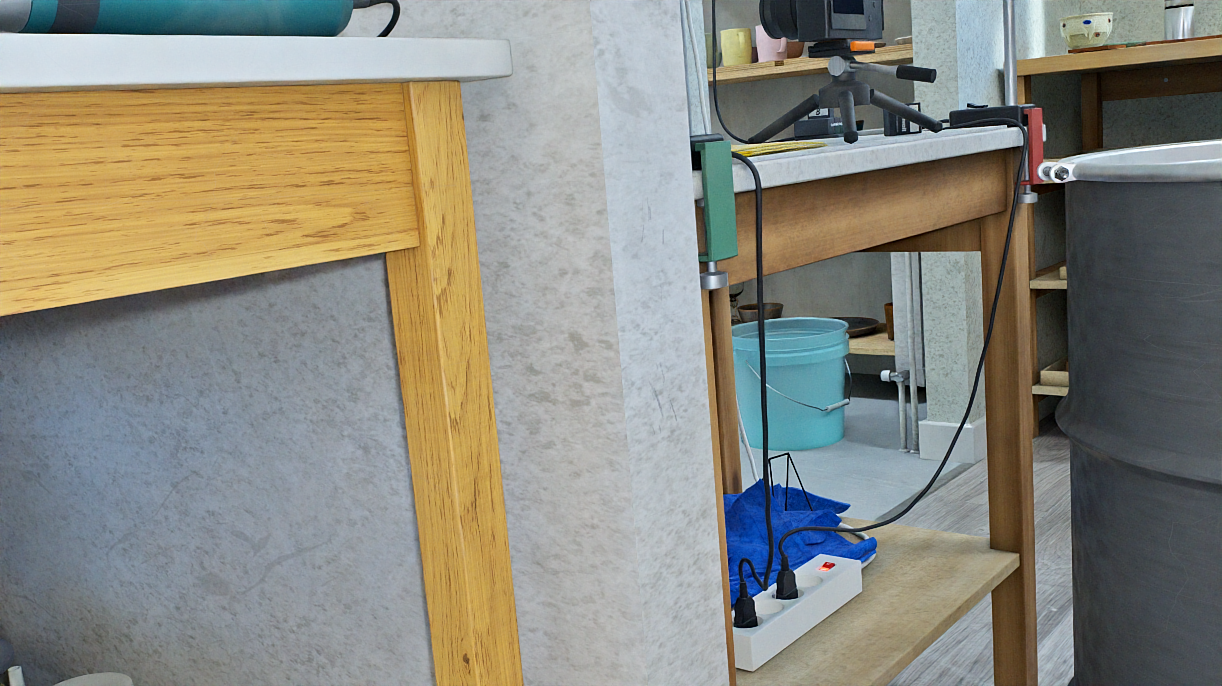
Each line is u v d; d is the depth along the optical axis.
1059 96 3.048
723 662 0.927
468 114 0.855
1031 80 2.890
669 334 0.852
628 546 0.838
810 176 1.037
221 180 0.666
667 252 0.846
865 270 3.668
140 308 1.185
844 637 1.342
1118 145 3.142
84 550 1.362
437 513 0.824
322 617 1.090
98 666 1.397
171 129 0.641
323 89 0.717
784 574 1.363
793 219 1.072
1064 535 2.204
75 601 1.402
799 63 3.297
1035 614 1.590
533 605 0.911
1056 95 3.030
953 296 2.656
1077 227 1.006
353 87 0.734
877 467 2.725
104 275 0.616
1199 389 0.889
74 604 1.405
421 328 0.797
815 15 1.175
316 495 1.060
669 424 0.857
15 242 0.580
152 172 0.634
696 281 0.875
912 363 2.775
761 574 1.519
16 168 0.579
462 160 0.797
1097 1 3.106
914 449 2.813
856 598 1.447
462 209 0.799
